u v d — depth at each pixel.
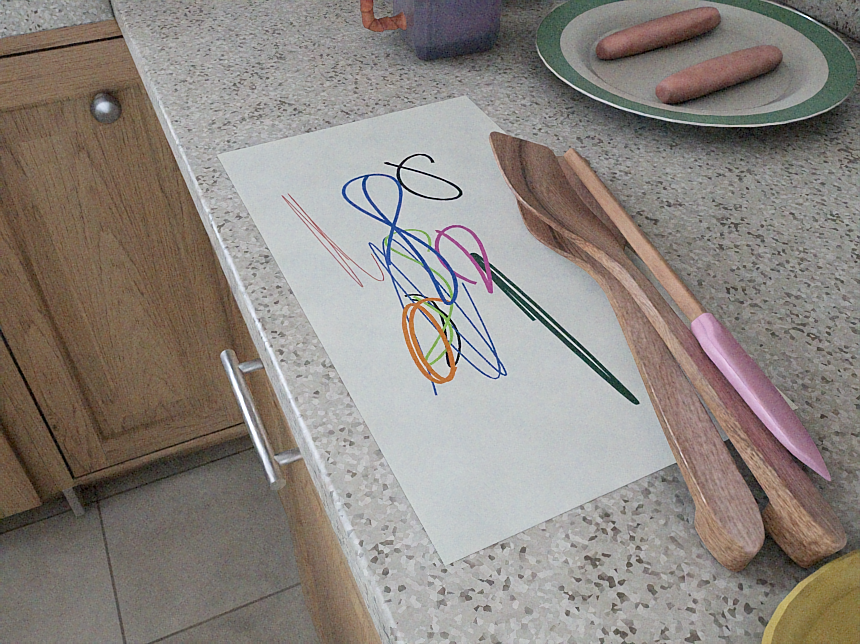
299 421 0.426
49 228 1.045
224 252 0.528
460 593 0.355
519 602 0.352
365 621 0.662
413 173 0.592
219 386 1.352
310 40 0.752
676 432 0.391
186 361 1.290
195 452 1.538
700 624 0.345
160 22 0.778
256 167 0.597
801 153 0.616
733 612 0.349
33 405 1.213
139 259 1.131
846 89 0.647
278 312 0.484
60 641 1.271
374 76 0.701
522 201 0.501
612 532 0.377
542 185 0.539
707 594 0.355
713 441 0.388
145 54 0.729
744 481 0.371
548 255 0.525
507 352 0.461
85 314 1.151
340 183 0.583
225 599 1.324
